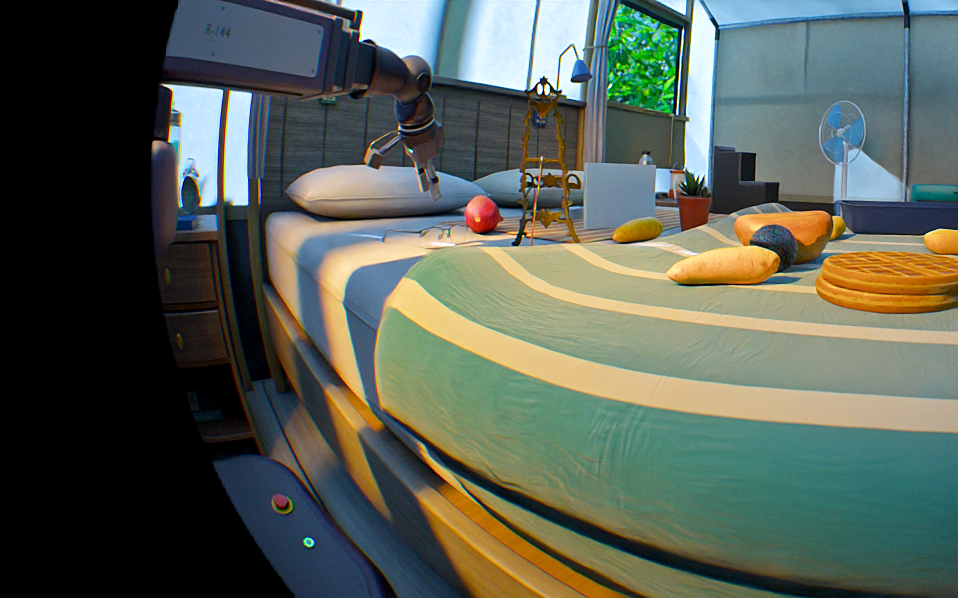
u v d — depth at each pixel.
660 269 0.658
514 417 0.268
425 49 1.420
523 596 0.269
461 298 0.371
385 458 0.359
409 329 0.325
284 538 0.152
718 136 3.552
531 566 0.289
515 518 0.279
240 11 0.195
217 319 0.382
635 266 0.660
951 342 0.389
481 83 1.578
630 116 2.587
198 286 0.331
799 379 0.305
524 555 0.311
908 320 0.458
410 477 0.347
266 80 0.261
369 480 0.395
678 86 3.146
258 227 0.728
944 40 3.028
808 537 0.200
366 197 0.862
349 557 0.222
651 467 0.235
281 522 0.174
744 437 0.242
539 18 1.978
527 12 1.898
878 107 3.179
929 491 0.202
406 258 0.562
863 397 0.275
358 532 0.445
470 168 1.597
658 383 0.293
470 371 0.293
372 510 0.531
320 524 0.236
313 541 0.197
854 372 0.324
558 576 0.297
